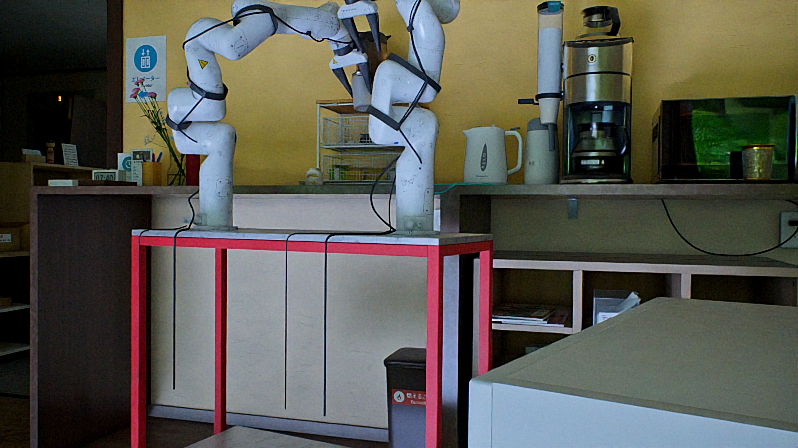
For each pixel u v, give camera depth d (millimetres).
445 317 1916
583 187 1802
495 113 2490
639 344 780
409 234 1574
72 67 7277
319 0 2683
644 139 2344
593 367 660
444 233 1737
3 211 4216
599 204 2390
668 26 2316
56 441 2420
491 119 2495
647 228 2346
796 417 501
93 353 2594
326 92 2681
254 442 1894
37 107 7530
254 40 1746
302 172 2716
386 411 2630
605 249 2387
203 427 2783
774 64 2225
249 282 2792
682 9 2302
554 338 2399
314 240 1555
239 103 2792
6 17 5408
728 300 2236
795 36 2206
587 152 1964
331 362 2693
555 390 572
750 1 2242
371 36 2432
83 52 6581
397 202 1614
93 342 2593
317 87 2691
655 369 654
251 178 2782
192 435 2682
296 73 2716
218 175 1878
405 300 2600
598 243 2393
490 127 2272
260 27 1743
